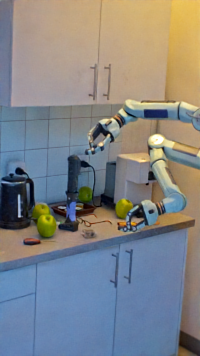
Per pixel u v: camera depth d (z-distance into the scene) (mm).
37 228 2738
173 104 2617
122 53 3012
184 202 2781
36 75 2696
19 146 3099
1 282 2476
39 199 3250
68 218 2847
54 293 2680
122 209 3073
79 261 2744
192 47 3478
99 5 2857
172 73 3615
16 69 2621
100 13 2875
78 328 2821
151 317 3163
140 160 3098
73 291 2755
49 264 2629
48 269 2630
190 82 3513
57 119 3229
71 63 2813
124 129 3580
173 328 3308
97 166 3485
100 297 2880
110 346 2993
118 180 3224
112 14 2921
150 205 2782
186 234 3226
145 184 3265
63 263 2682
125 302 3005
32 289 2592
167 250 3146
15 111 3043
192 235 3610
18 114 3058
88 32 2844
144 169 3094
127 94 3088
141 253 3015
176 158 2964
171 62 3613
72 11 2760
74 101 2867
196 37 3449
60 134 3261
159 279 3148
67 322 2767
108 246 2793
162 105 2637
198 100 3480
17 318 2567
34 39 2653
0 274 2465
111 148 3531
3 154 3044
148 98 3194
